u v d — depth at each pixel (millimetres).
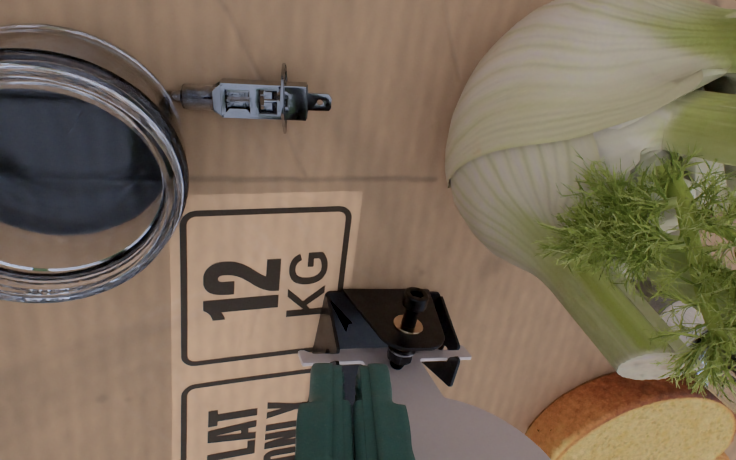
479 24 226
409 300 238
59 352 238
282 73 194
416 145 242
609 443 331
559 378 337
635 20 171
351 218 249
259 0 199
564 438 324
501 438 227
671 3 174
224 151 219
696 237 141
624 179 153
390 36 217
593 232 151
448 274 279
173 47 198
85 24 188
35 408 247
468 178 201
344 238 252
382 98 228
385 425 182
